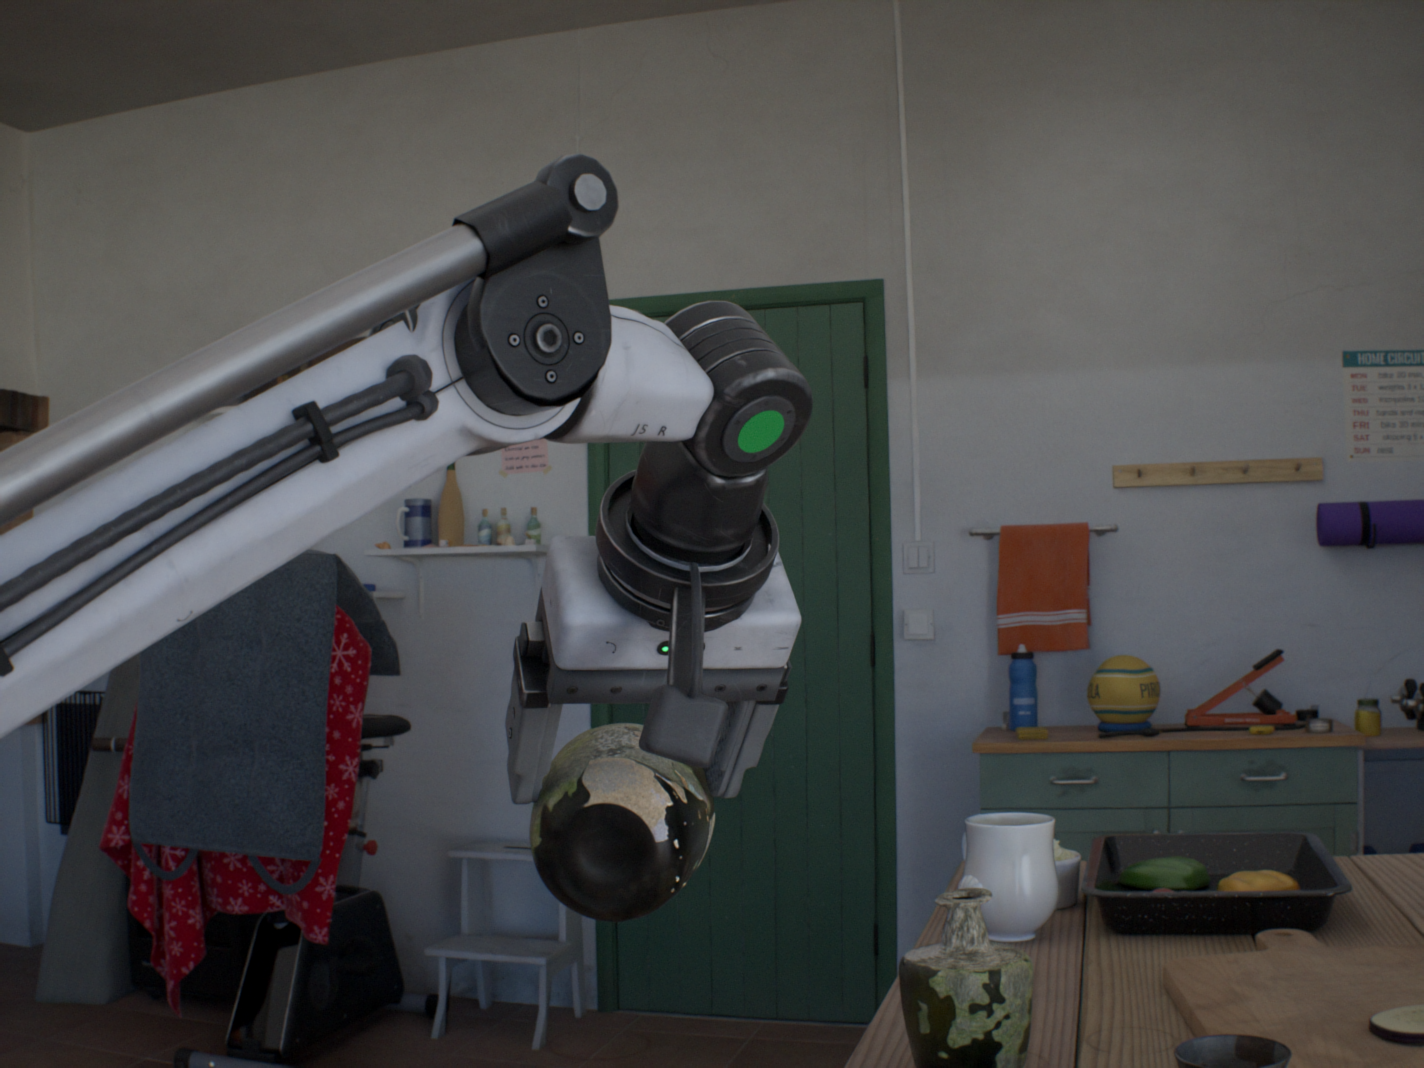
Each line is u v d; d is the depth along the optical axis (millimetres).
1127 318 3655
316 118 4383
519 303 394
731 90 4000
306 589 3174
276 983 3301
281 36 4080
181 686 3201
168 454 357
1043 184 3738
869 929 3735
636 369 443
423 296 363
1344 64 3528
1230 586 3537
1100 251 3685
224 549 355
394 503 4204
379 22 4026
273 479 360
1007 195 3764
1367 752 3409
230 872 3256
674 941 3880
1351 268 3498
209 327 4438
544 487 4074
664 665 547
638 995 3898
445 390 398
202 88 4458
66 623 327
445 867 4083
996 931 1219
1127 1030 932
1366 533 3342
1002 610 3629
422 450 397
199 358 323
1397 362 3448
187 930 3194
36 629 317
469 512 4134
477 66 4233
